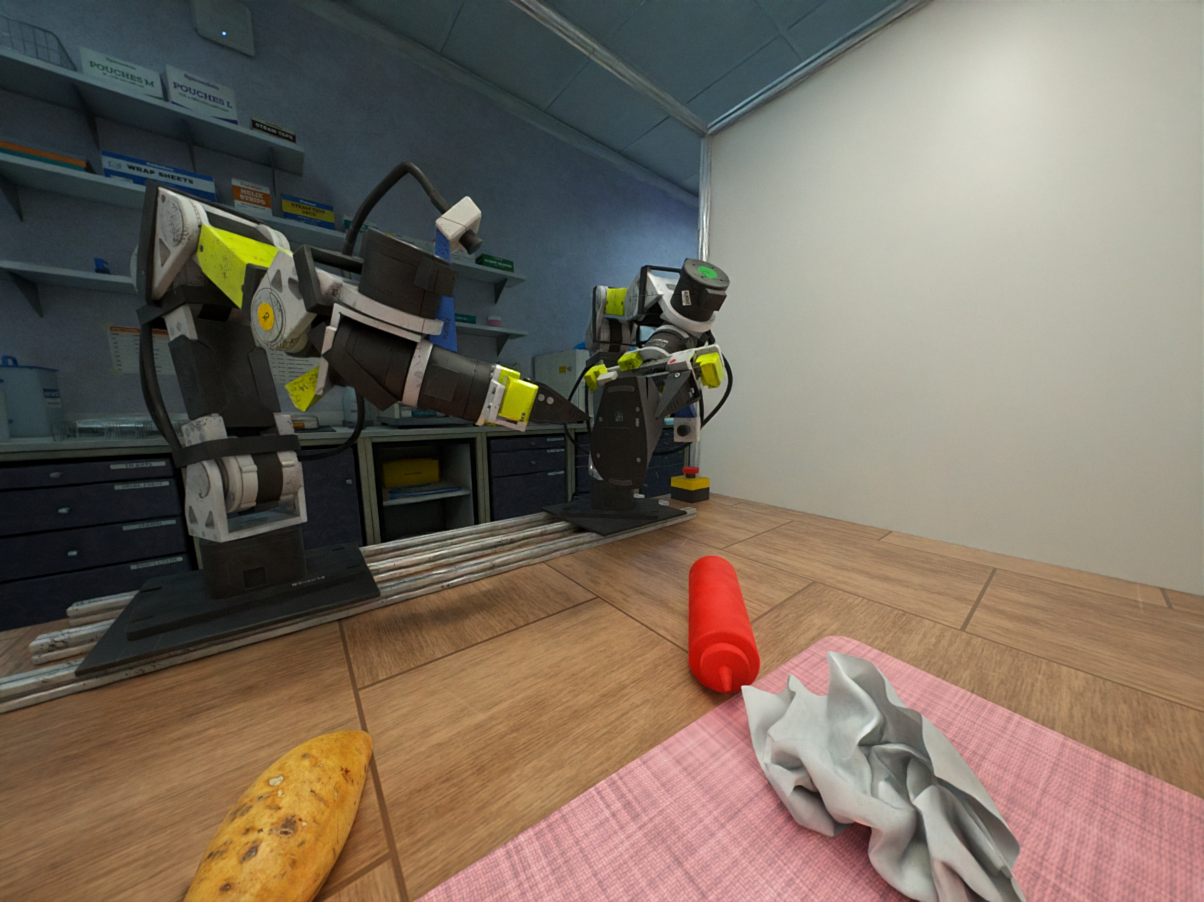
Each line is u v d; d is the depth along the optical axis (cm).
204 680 32.1
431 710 29.2
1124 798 22.5
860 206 70.7
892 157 66.3
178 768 24.3
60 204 129.0
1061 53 51.2
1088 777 23.8
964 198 60.0
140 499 114.4
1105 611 43.6
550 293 251.1
